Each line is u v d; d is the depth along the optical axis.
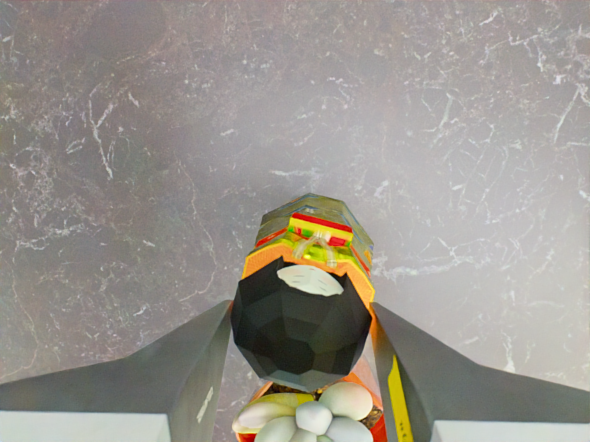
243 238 0.245
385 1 0.218
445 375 0.080
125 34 0.235
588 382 0.237
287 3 0.223
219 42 0.230
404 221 0.234
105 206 0.251
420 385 0.076
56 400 0.071
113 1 0.233
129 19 0.233
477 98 0.220
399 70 0.222
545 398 0.072
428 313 0.240
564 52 0.213
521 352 0.238
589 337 0.233
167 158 0.243
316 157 0.234
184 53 0.233
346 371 0.102
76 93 0.243
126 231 0.252
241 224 0.244
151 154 0.243
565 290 0.230
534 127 0.220
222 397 0.262
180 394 0.072
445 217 0.231
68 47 0.239
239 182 0.241
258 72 0.230
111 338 0.264
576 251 0.227
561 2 0.209
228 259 0.248
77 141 0.247
